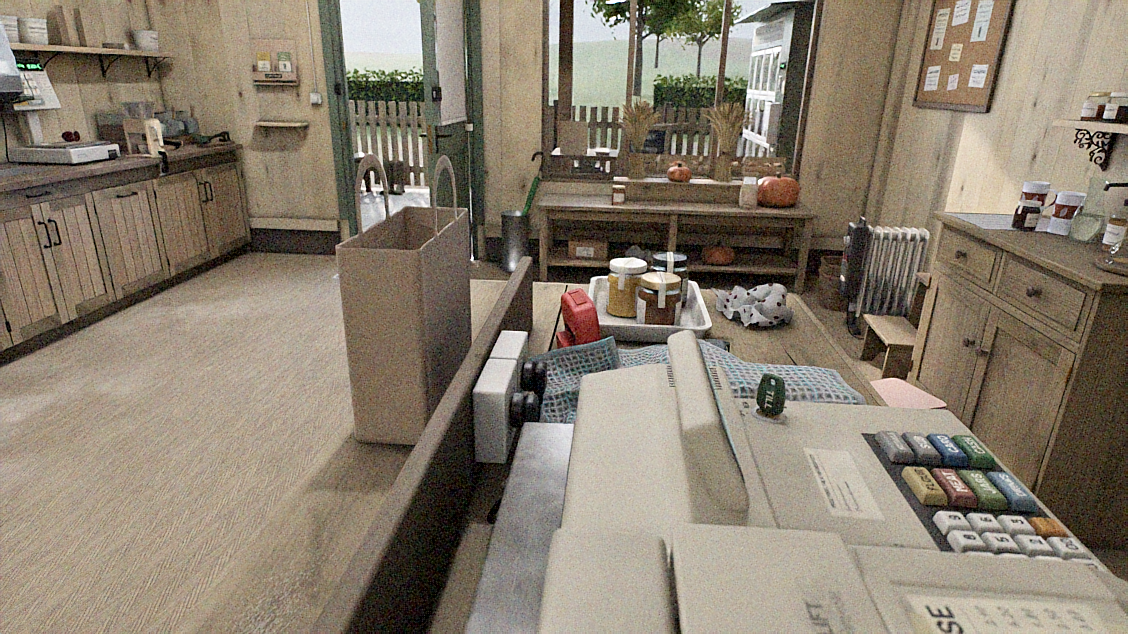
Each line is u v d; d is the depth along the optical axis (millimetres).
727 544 307
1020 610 280
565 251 4785
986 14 3219
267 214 5099
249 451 2452
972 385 2351
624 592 286
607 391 546
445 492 571
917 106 3905
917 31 4000
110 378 3011
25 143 3745
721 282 4639
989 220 2485
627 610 276
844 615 267
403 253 699
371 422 776
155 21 4671
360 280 715
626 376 566
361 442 786
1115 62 2381
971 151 3325
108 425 2612
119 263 3766
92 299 3573
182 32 4681
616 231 4857
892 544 402
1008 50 3047
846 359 1053
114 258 3716
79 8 3921
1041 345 1987
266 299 4104
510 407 690
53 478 2267
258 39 4654
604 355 954
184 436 2544
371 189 8148
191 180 4368
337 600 377
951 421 551
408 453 765
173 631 1657
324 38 4599
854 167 4610
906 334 3077
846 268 3659
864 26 4301
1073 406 1870
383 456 758
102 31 4261
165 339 3461
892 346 2972
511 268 4767
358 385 759
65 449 2441
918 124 3929
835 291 4042
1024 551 389
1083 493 1961
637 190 4532
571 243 4541
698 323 1159
